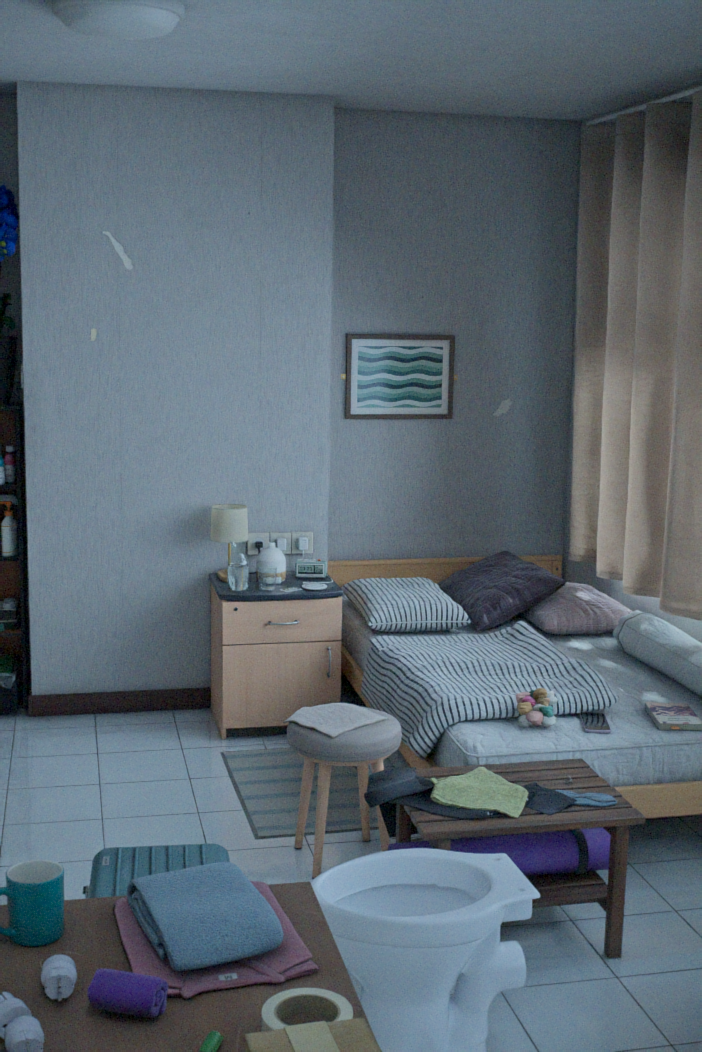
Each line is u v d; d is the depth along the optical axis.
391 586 5.051
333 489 5.465
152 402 4.923
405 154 5.286
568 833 3.372
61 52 4.060
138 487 4.967
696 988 3.114
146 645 5.080
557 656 4.249
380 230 5.318
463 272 5.422
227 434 5.004
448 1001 2.770
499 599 4.849
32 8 3.426
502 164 5.378
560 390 5.602
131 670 5.084
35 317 4.780
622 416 4.730
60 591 4.973
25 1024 1.515
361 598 4.961
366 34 3.708
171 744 4.746
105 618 5.027
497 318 5.487
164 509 5.003
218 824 4.038
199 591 5.087
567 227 5.483
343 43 3.847
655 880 3.696
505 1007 3.019
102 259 4.794
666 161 4.320
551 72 4.276
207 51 4.010
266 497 5.079
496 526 5.647
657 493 4.506
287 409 5.037
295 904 1.925
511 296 5.483
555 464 5.655
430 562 5.563
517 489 5.638
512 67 4.197
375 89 4.702
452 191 5.353
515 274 5.471
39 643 4.990
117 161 4.746
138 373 4.894
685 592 4.271
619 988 3.110
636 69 4.186
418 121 5.274
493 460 5.592
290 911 1.903
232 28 3.654
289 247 4.931
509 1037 2.895
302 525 5.129
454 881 2.874
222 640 4.729
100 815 4.090
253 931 1.729
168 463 4.976
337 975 1.725
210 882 1.829
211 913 1.744
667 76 4.304
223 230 4.869
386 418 5.443
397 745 3.681
